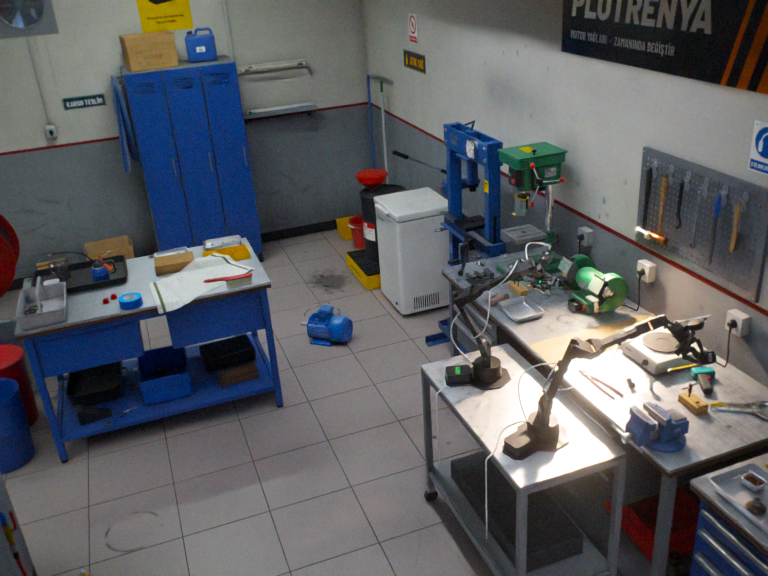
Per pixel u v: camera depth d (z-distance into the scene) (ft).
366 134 24.132
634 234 12.295
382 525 12.411
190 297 14.033
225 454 14.385
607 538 11.103
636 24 11.196
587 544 10.805
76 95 20.688
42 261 22.048
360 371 16.806
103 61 20.606
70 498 13.502
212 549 12.155
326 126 23.558
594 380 10.603
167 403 15.093
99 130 21.240
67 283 14.976
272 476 13.713
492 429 10.161
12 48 19.719
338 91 23.268
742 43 9.413
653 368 10.562
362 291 20.540
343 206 24.803
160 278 14.951
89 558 12.150
